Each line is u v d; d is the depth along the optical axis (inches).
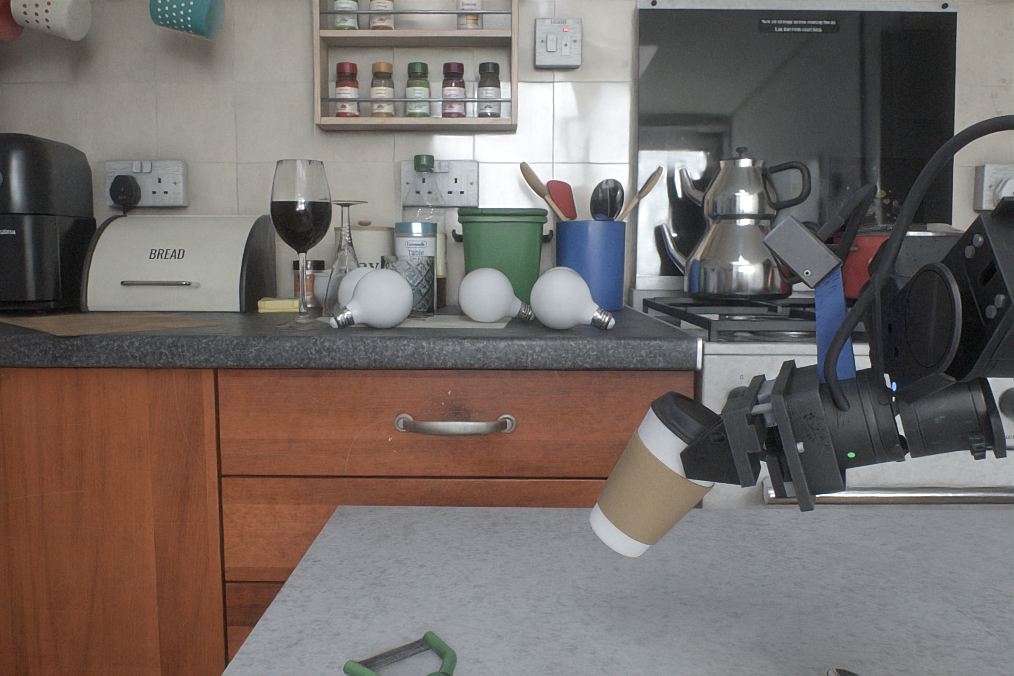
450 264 61.29
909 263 18.28
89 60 59.85
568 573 26.31
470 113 60.12
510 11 56.55
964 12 59.15
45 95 60.13
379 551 28.19
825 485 18.07
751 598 24.39
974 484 38.64
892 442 17.92
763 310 44.56
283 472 39.97
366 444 39.80
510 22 59.42
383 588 25.07
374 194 60.78
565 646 21.40
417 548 28.49
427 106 58.33
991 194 59.17
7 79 60.02
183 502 40.16
